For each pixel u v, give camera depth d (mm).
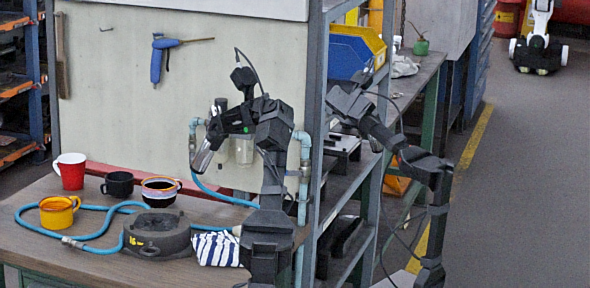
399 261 3954
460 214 4445
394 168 4609
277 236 1520
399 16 4909
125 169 2701
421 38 4278
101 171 2693
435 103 4387
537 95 6607
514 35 8642
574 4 8500
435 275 1896
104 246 2217
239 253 1499
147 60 2444
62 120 2661
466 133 5720
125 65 2486
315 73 2196
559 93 6663
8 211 2430
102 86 2548
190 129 2379
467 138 5621
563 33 8964
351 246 3047
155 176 2494
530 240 4108
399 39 4358
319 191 2388
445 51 4831
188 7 2292
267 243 1486
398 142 1910
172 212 2257
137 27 2428
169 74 2422
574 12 8536
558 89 6778
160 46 2367
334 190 2709
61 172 2559
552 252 3968
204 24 2321
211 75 2357
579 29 9042
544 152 5333
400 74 3838
